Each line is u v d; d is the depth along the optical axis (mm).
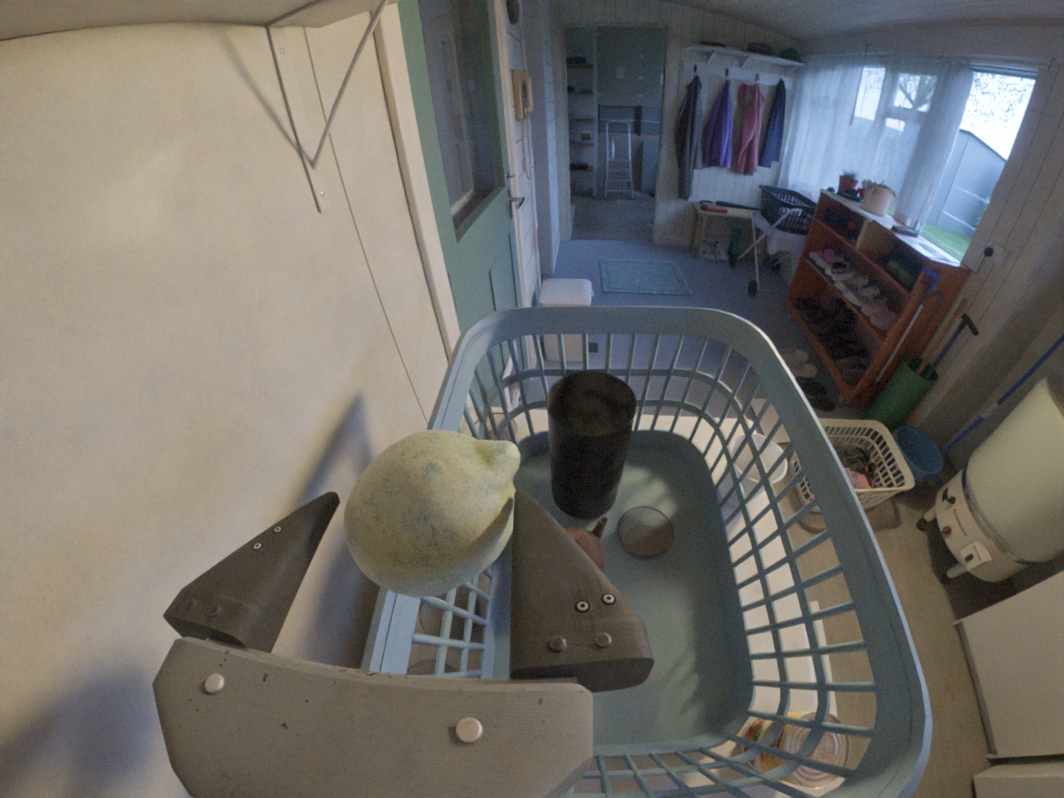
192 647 65
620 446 394
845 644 200
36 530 95
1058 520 483
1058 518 483
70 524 116
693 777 261
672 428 553
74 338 122
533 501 147
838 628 953
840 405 1715
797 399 326
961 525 852
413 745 55
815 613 243
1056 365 725
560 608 95
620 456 411
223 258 232
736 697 308
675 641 375
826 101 1792
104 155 115
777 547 446
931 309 1137
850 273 1696
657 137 4365
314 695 62
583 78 3924
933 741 561
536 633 87
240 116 210
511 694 68
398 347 560
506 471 152
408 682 70
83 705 91
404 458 143
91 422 136
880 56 1097
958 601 866
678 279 2769
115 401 153
